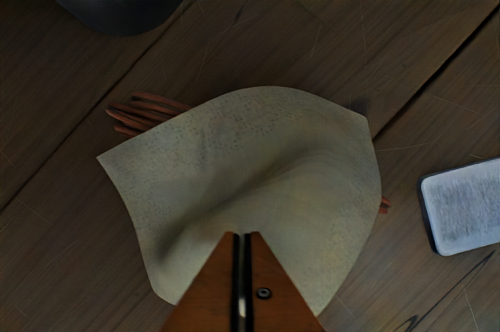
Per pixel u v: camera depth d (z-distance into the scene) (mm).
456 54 202
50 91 211
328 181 139
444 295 200
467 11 200
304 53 204
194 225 124
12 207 211
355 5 203
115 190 208
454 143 200
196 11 207
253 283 84
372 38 202
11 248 211
